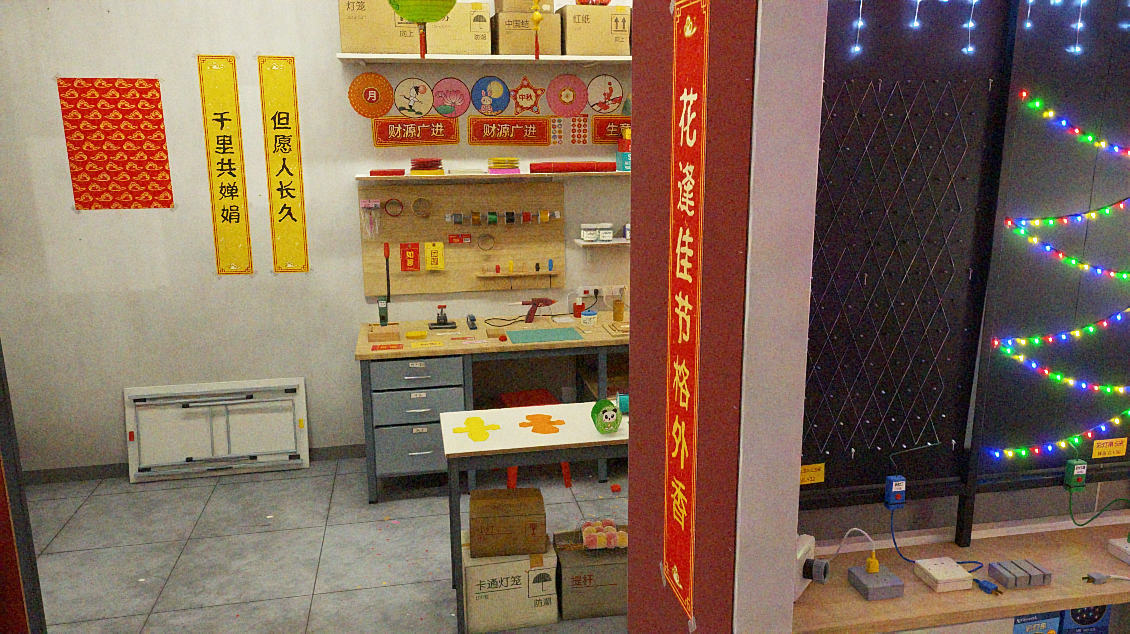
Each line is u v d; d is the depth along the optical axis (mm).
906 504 2024
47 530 3966
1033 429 1993
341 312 4583
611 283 4847
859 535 2017
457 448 2937
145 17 4095
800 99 1178
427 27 4052
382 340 4207
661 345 1650
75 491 4378
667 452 1641
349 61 4234
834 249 1792
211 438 4490
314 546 3784
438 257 4576
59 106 4107
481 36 4106
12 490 1845
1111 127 1857
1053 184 1860
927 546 2006
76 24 4046
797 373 1271
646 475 1808
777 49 1156
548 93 4539
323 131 4363
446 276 4627
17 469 1840
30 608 1908
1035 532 2073
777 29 1150
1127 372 2009
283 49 4242
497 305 4744
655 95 1606
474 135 4513
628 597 2025
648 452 1783
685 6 1412
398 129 4431
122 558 3702
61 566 3644
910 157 1780
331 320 4582
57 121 4119
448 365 4109
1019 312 1915
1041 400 1979
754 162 1186
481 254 4639
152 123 4199
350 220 4486
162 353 4449
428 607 3303
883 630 1718
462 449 2927
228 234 4381
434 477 4501
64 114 4117
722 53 1266
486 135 4525
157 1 4090
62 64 4071
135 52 4119
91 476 4513
